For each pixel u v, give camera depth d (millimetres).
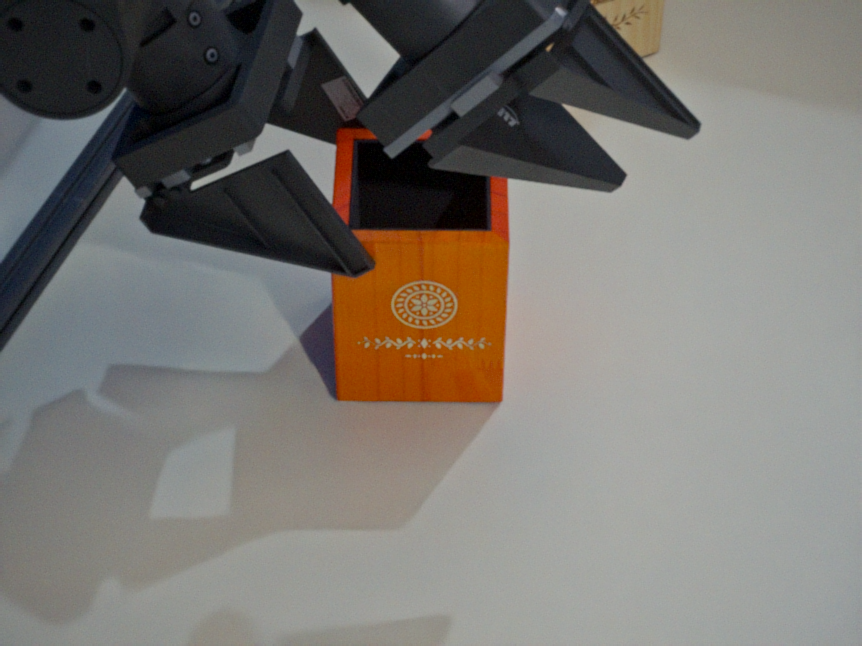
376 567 892
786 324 1006
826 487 928
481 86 748
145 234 1053
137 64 854
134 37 780
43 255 1012
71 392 970
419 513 915
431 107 767
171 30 847
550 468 936
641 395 970
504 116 801
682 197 1077
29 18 761
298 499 921
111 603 877
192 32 853
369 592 882
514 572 891
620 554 898
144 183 870
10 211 1066
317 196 866
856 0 1210
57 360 985
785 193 1079
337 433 951
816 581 888
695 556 898
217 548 900
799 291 1024
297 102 942
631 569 892
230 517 913
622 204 1072
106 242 1048
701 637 865
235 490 925
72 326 1003
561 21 729
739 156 1102
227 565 893
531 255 1043
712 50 1172
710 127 1120
